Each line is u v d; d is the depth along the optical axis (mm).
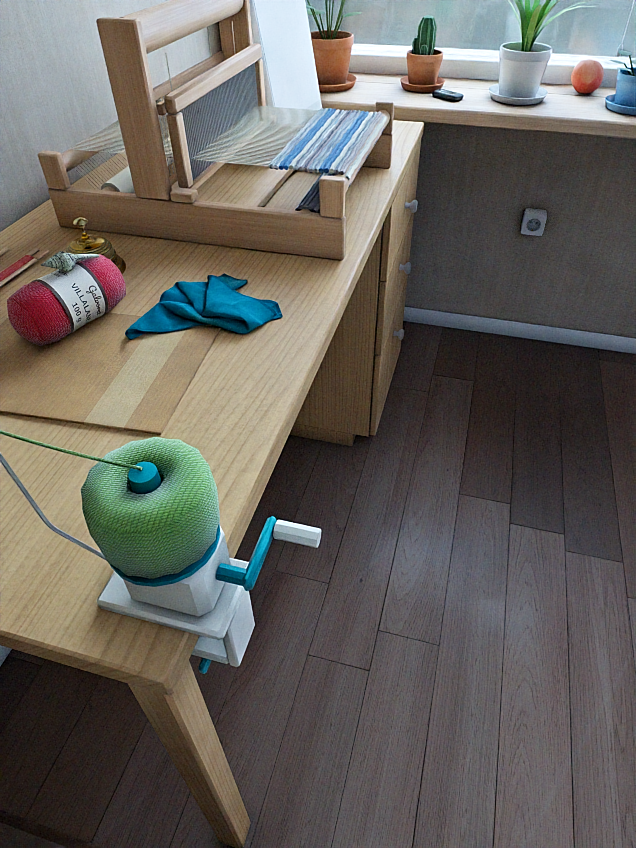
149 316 771
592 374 1870
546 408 1754
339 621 1261
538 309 1940
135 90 815
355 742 1084
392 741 1084
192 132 920
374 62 1671
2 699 1146
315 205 935
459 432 1683
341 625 1254
